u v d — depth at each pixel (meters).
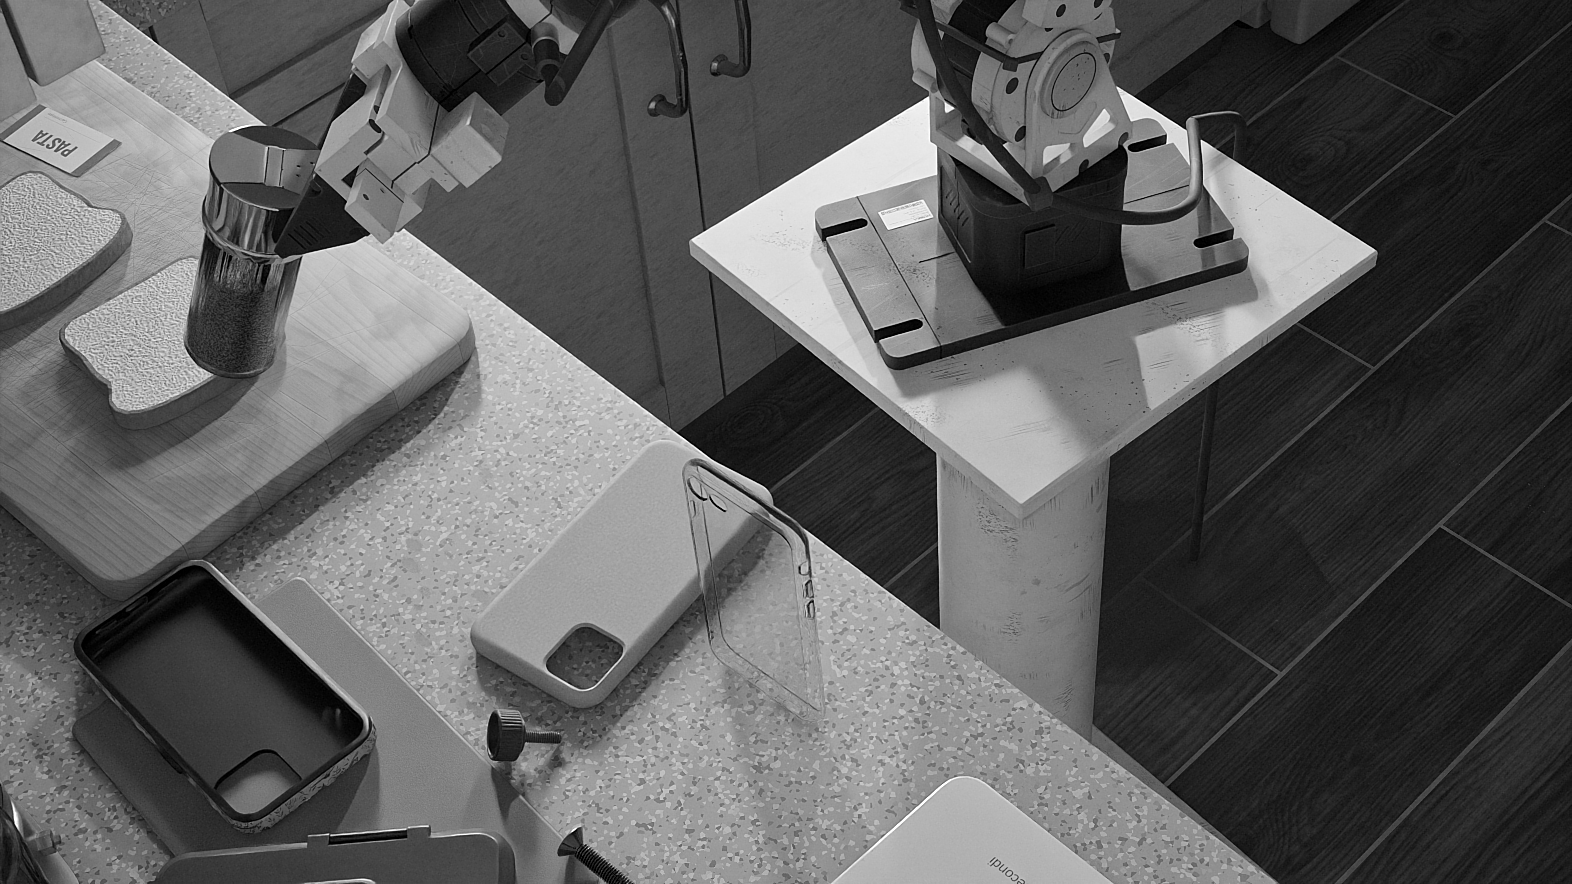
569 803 1.000
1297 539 2.225
